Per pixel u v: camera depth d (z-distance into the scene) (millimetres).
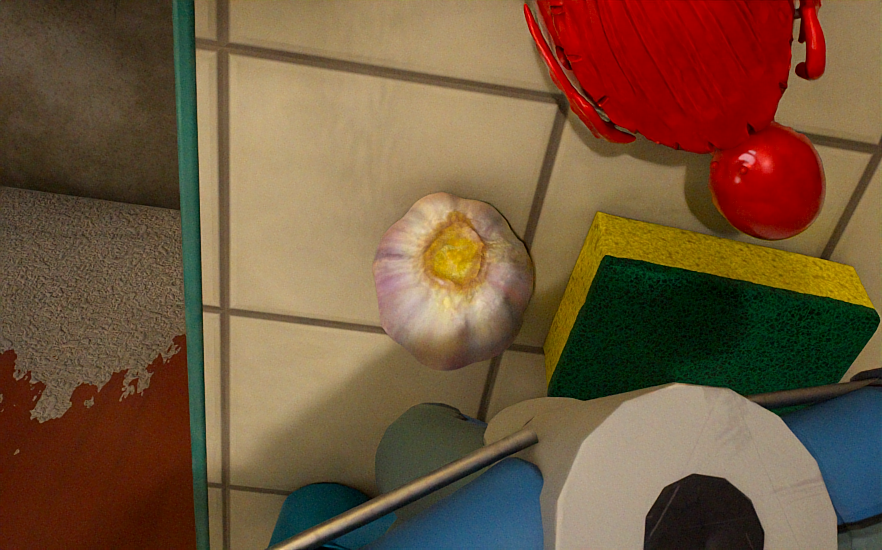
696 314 278
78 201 1333
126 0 1146
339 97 267
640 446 76
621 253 273
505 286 263
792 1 198
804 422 91
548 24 206
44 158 1300
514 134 274
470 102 267
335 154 279
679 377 297
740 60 192
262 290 316
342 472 380
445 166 282
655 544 73
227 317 324
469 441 152
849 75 260
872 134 273
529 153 278
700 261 279
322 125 273
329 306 320
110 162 1304
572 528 72
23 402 1000
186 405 1039
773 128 213
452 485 150
